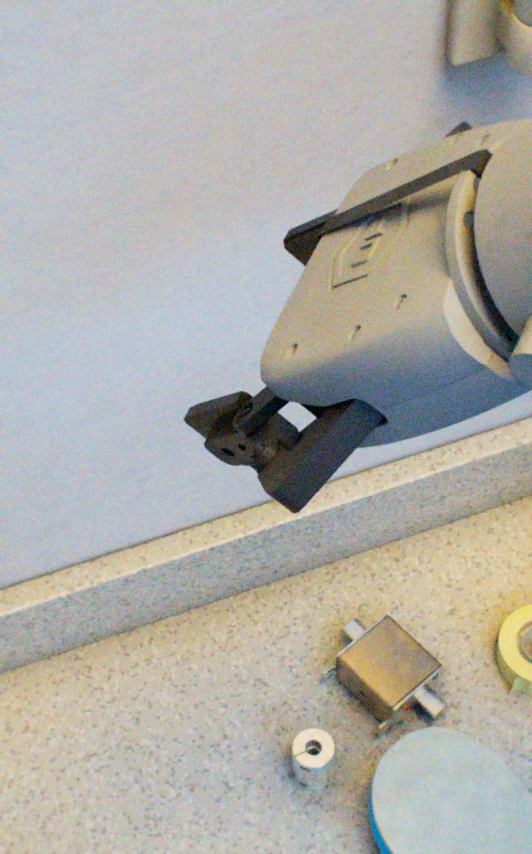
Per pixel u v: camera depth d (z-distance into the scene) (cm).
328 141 80.1
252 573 106.7
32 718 103.4
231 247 83.7
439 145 56.5
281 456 56.2
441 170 52.3
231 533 102.7
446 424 53.6
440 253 50.9
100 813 99.9
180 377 90.8
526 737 102.4
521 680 102.9
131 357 87.8
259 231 83.5
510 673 103.5
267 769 101.4
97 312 83.9
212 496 101.5
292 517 103.3
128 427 92.7
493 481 108.7
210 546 102.2
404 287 51.5
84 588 100.7
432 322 49.9
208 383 92.2
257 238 83.9
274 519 103.2
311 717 103.3
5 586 101.0
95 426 91.5
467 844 93.6
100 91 72.3
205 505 102.1
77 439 91.8
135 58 71.5
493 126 54.3
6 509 94.7
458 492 108.1
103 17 69.1
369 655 102.4
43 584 100.8
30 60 69.5
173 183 78.5
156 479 97.8
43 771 101.4
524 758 101.6
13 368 85.0
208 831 99.2
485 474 107.5
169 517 101.6
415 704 102.7
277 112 77.3
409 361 51.1
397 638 103.0
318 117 78.6
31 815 99.8
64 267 80.4
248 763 101.6
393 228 54.8
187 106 74.9
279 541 104.7
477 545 110.1
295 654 105.7
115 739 102.6
